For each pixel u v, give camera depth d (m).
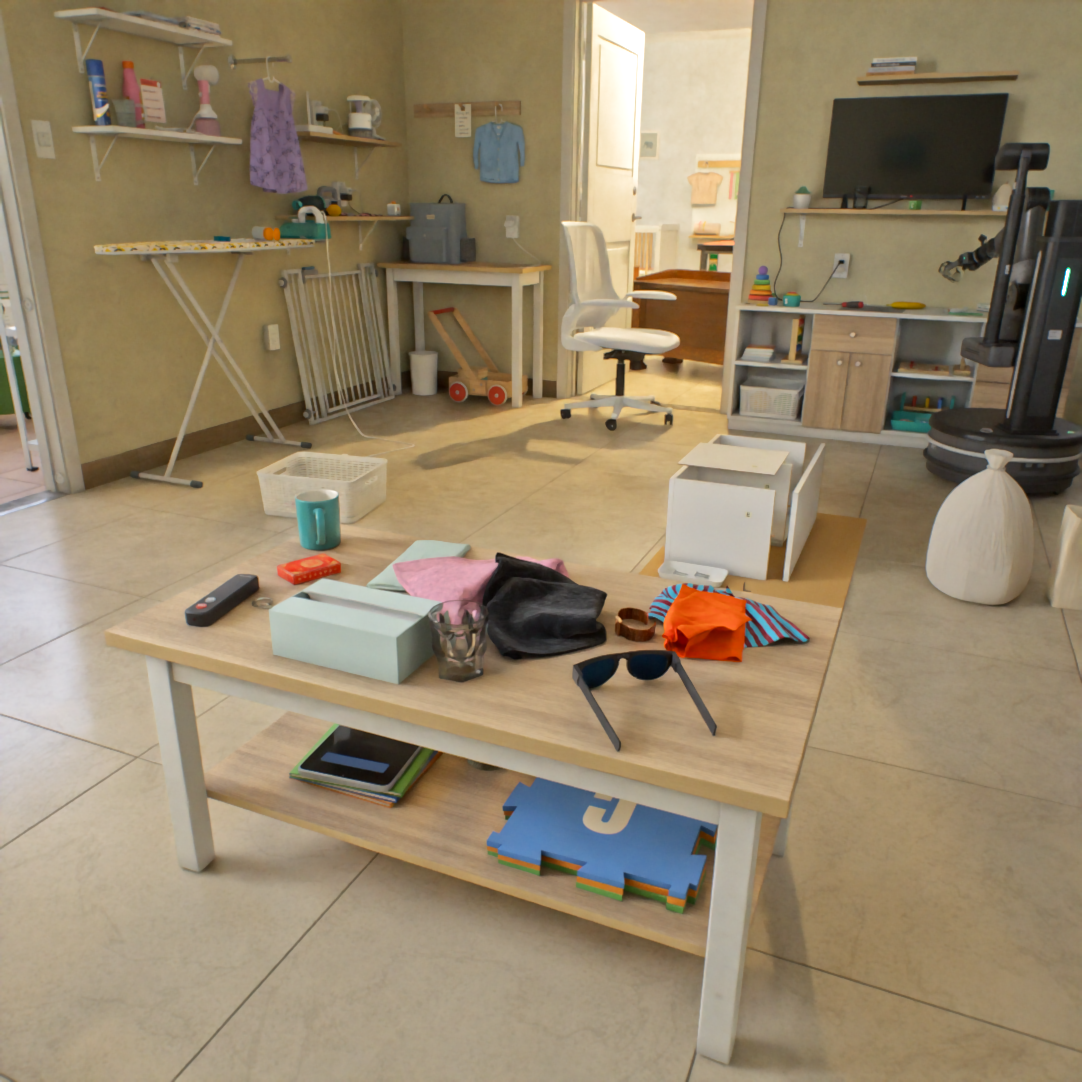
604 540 3.021
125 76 3.297
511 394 5.059
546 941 1.364
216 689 1.336
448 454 4.049
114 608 2.466
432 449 4.130
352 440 4.270
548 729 1.092
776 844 1.539
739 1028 1.222
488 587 1.371
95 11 3.012
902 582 2.708
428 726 1.135
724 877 1.072
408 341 5.488
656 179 8.898
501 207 5.057
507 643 1.264
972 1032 1.221
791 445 3.160
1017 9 3.864
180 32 3.338
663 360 6.571
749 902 1.088
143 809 1.649
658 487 3.606
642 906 1.242
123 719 1.936
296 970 1.306
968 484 2.568
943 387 4.441
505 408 4.996
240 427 4.227
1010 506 2.475
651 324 6.094
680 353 5.969
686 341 5.917
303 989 1.275
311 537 1.637
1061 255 3.221
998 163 3.312
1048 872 1.520
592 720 1.113
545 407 5.034
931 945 1.365
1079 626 2.433
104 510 3.252
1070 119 3.913
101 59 3.276
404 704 1.143
